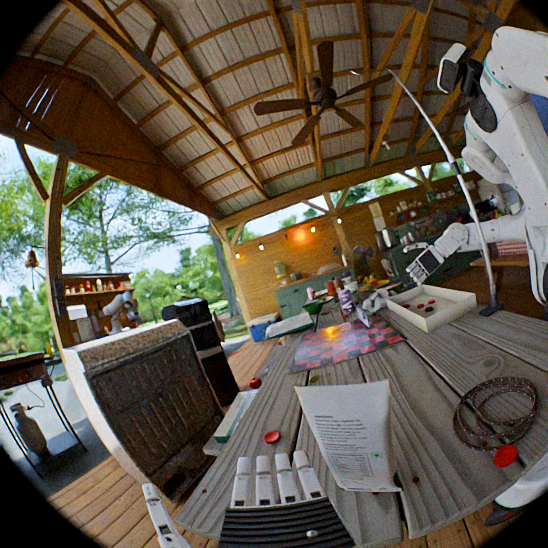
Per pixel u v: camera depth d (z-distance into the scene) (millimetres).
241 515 57
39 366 595
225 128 2530
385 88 2532
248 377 2190
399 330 581
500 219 436
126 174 1897
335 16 1383
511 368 179
